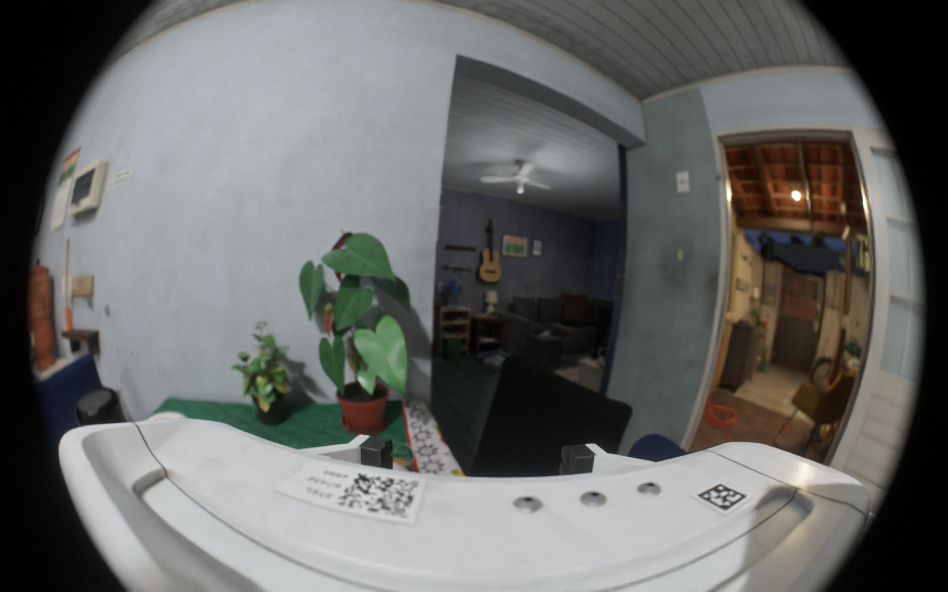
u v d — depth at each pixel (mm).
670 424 1239
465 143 2413
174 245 521
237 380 689
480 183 3738
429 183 869
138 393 463
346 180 757
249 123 563
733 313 2475
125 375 424
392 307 889
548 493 54
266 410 583
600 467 90
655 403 1353
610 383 1686
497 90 1484
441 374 3234
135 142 298
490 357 3869
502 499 52
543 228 4718
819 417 829
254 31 421
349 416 667
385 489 51
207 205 561
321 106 661
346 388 754
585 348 4407
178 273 545
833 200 878
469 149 2558
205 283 603
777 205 1700
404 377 618
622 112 1201
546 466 644
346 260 604
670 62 807
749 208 2105
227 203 596
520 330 3865
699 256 1118
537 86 999
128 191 347
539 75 957
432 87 798
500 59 872
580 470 94
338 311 636
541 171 3025
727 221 967
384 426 716
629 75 1053
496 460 808
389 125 773
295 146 660
